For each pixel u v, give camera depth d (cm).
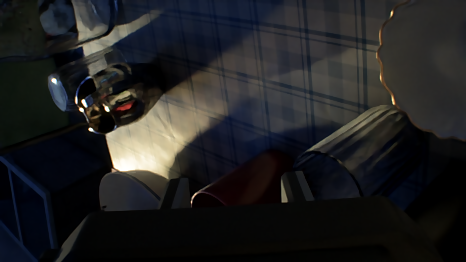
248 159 59.6
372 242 13.2
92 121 65.7
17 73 111.8
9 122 115.1
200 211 15.2
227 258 13.2
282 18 46.6
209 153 65.0
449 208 33.8
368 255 12.8
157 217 15.0
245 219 14.6
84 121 125.0
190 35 57.7
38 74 114.4
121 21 67.4
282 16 46.5
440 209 33.9
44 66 114.4
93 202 288.1
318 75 46.4
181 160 71.0
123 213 15.3
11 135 116.5
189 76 61.2
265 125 54.8
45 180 280.8
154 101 64.3
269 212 14.9
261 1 47.6
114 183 77.9
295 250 13.3
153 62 65.8
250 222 14.4
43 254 15.6
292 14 45.6
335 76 45.0
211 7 53.1
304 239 13.4
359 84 43.4
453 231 31.9
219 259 13.2
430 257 13.5
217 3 52.2
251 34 50.5
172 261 13.2
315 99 47.9
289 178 20.8
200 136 64.9
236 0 50.0
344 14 41.4
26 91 114.5
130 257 13.4
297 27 45.8
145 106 62.6
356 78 43.3
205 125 63.1
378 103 42.7
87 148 302.4
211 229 14.2
